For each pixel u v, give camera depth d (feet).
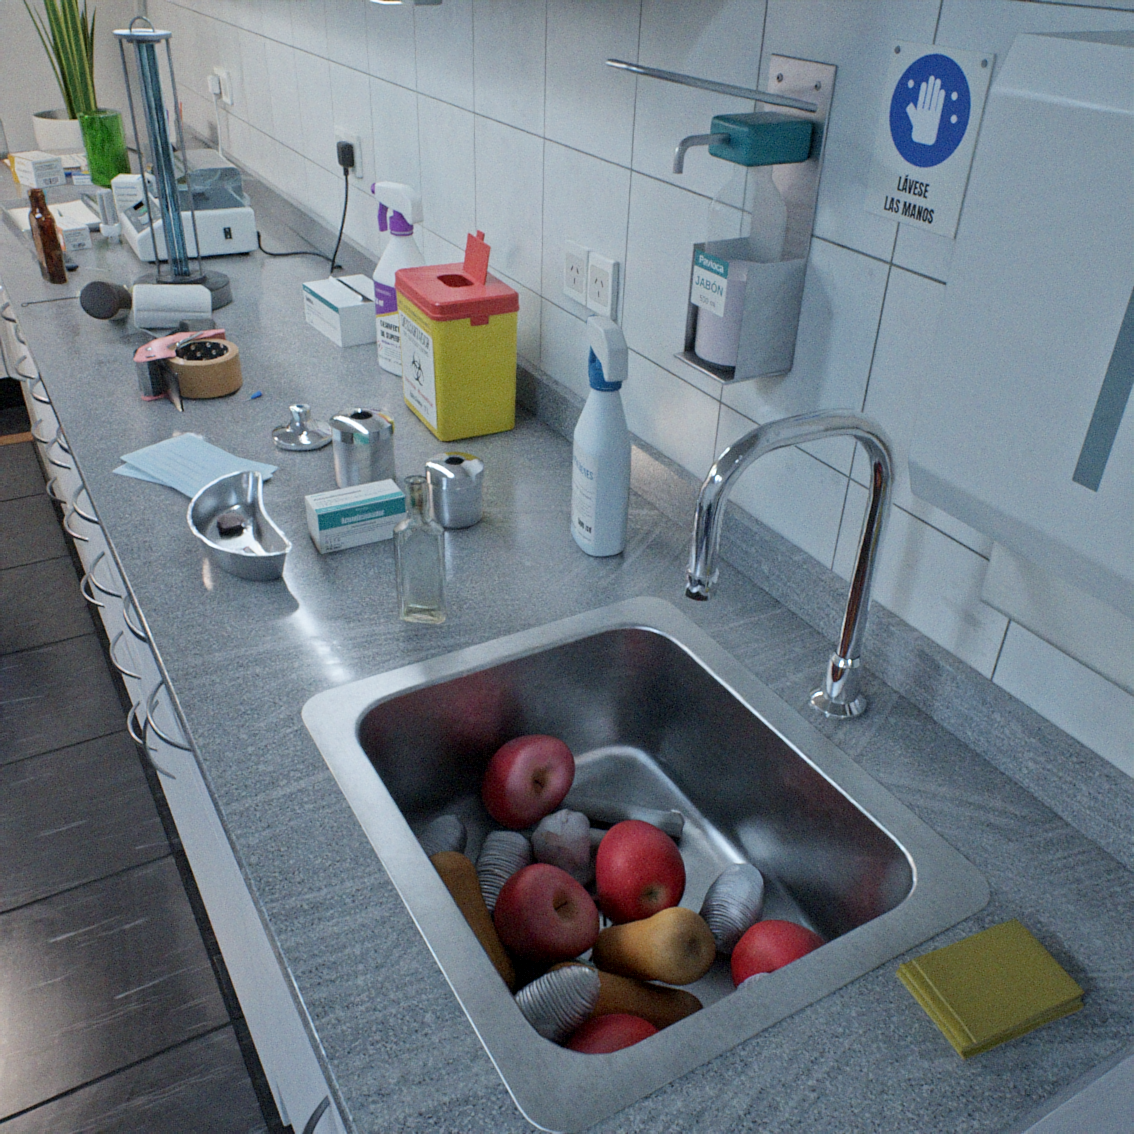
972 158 2.586
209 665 3.196
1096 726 2.682
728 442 3.736
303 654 3.259
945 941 2.420
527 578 3.673
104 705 7.552
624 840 3.015
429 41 5.006
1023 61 1.985
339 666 3.214
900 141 2.756
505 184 4.699
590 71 3.914
